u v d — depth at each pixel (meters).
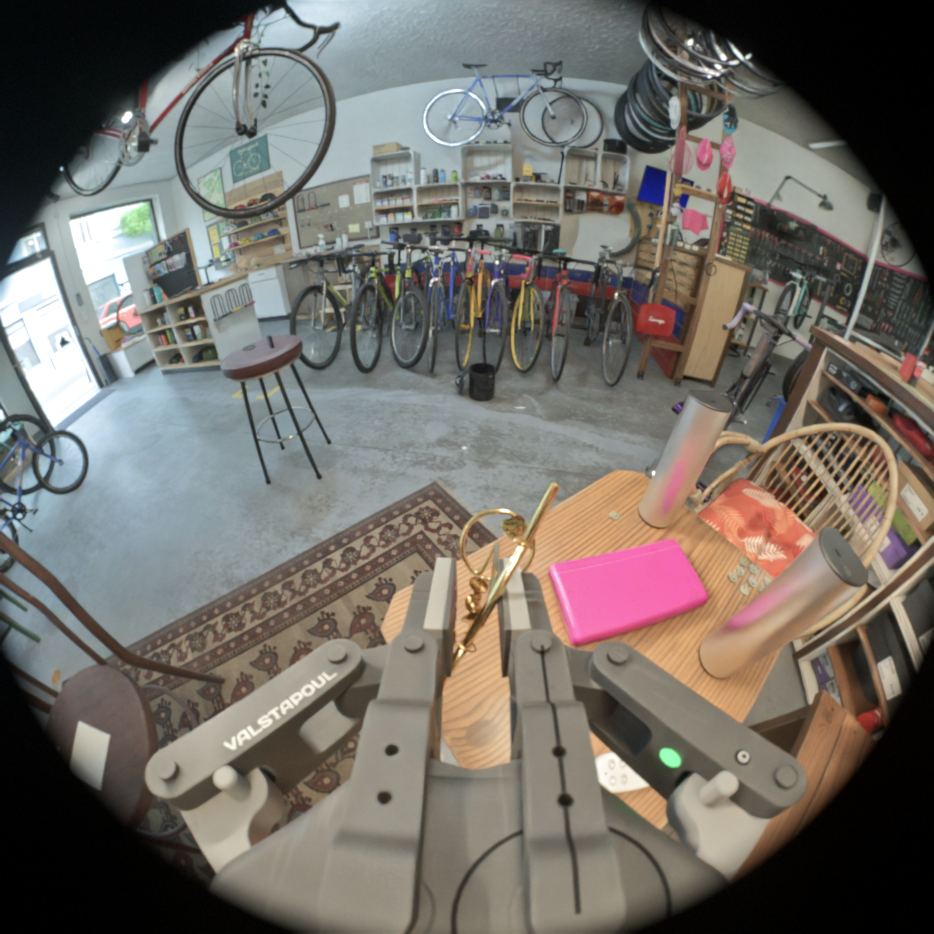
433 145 2.707
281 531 1.269
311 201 3.279
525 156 2.648
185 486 1.474
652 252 2.631
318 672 0.062
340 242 3.591
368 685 0.065
